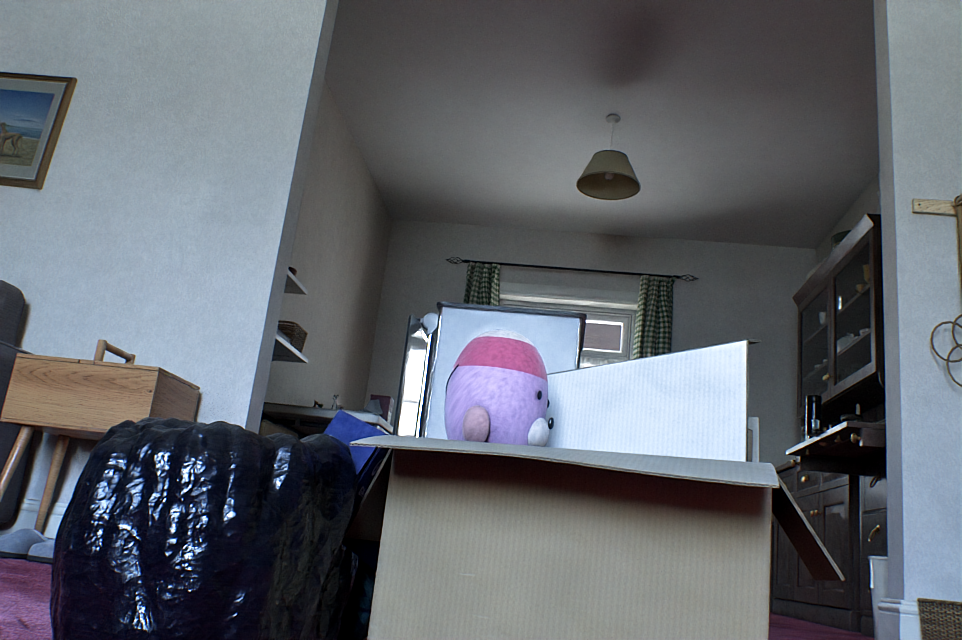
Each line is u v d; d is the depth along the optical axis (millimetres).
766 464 987
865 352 4487
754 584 981
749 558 991
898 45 2730
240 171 2818
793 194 5460
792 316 6164
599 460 949
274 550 904
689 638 982
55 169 2889
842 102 4362
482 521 1090
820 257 6159
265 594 891
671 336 6087
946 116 2643
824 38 3870
